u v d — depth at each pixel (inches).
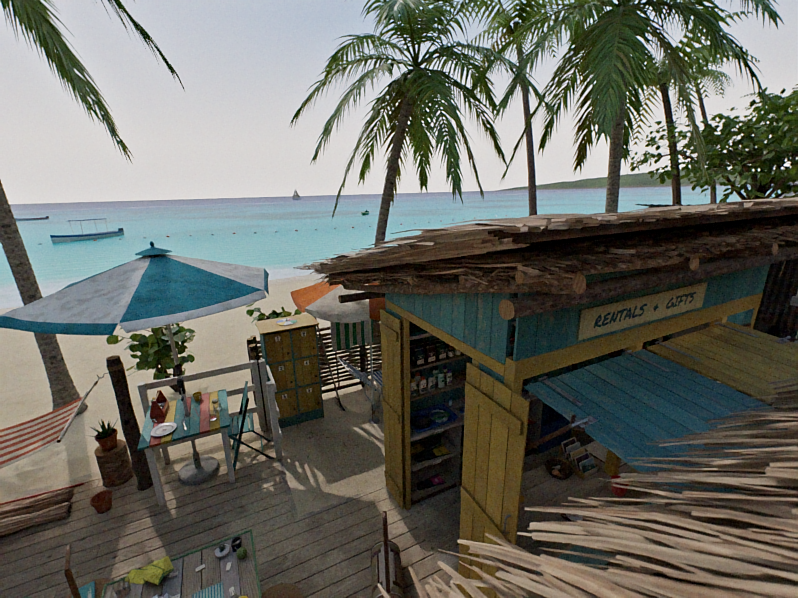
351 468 160.77
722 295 105.19
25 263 180.12
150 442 136.08
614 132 232.96
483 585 30.31
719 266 76.32
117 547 127.17
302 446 175.74
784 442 35.64
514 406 73.02
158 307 108.59
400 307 118.02
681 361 86.12
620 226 54.58
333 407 207.28
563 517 91.05
